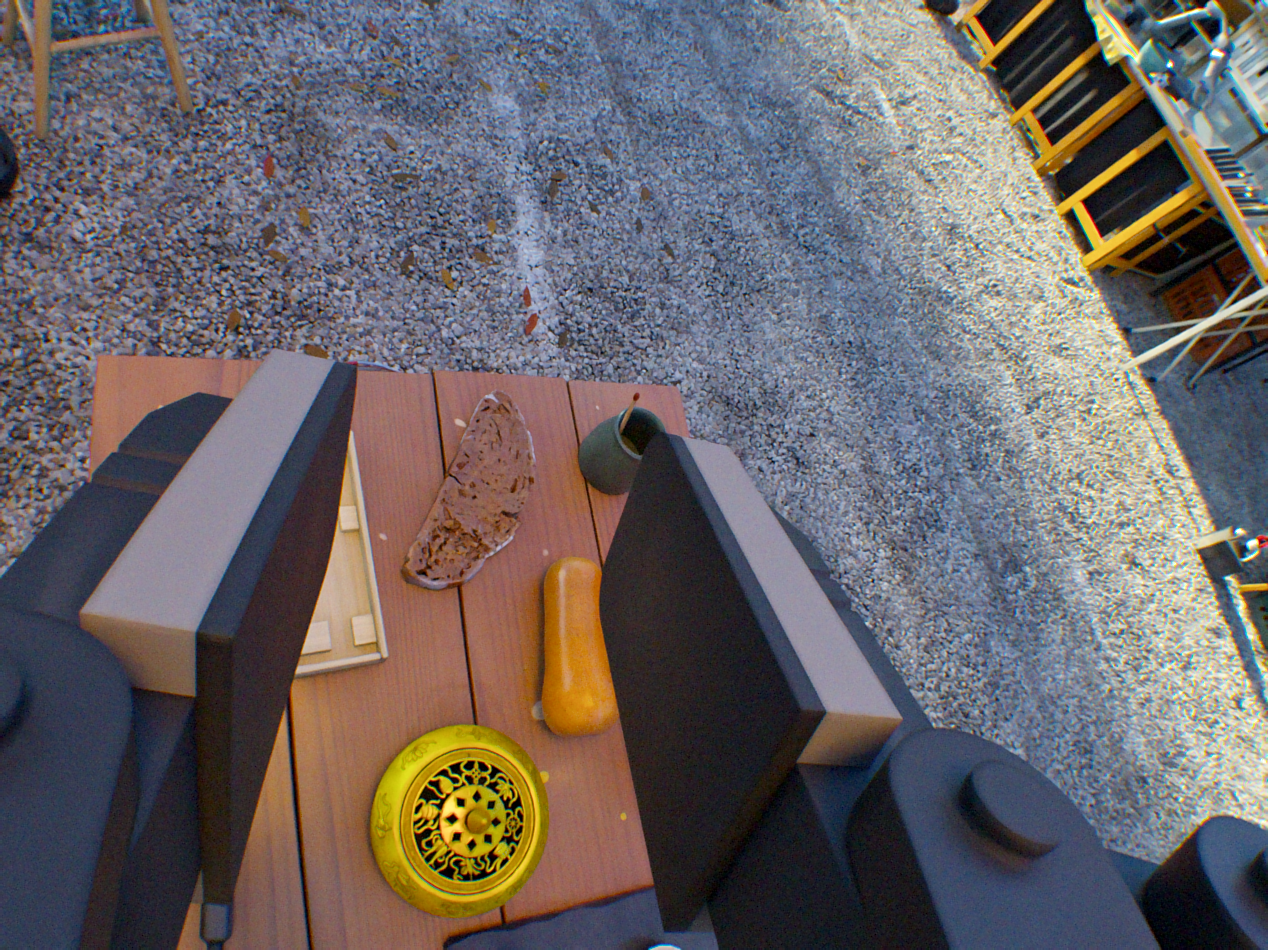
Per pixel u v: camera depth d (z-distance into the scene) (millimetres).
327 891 428
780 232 2234
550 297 1719
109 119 1391
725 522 54
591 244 1848
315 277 1468
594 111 2068
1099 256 3171
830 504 1856
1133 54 3013
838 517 1853
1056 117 3365
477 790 444
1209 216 2933
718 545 51
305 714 462
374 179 1630
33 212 1254
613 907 488
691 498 57
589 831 512
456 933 449
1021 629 2016
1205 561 2694
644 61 2279
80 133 1355
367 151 1646
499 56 1984
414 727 489
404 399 580
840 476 1922
